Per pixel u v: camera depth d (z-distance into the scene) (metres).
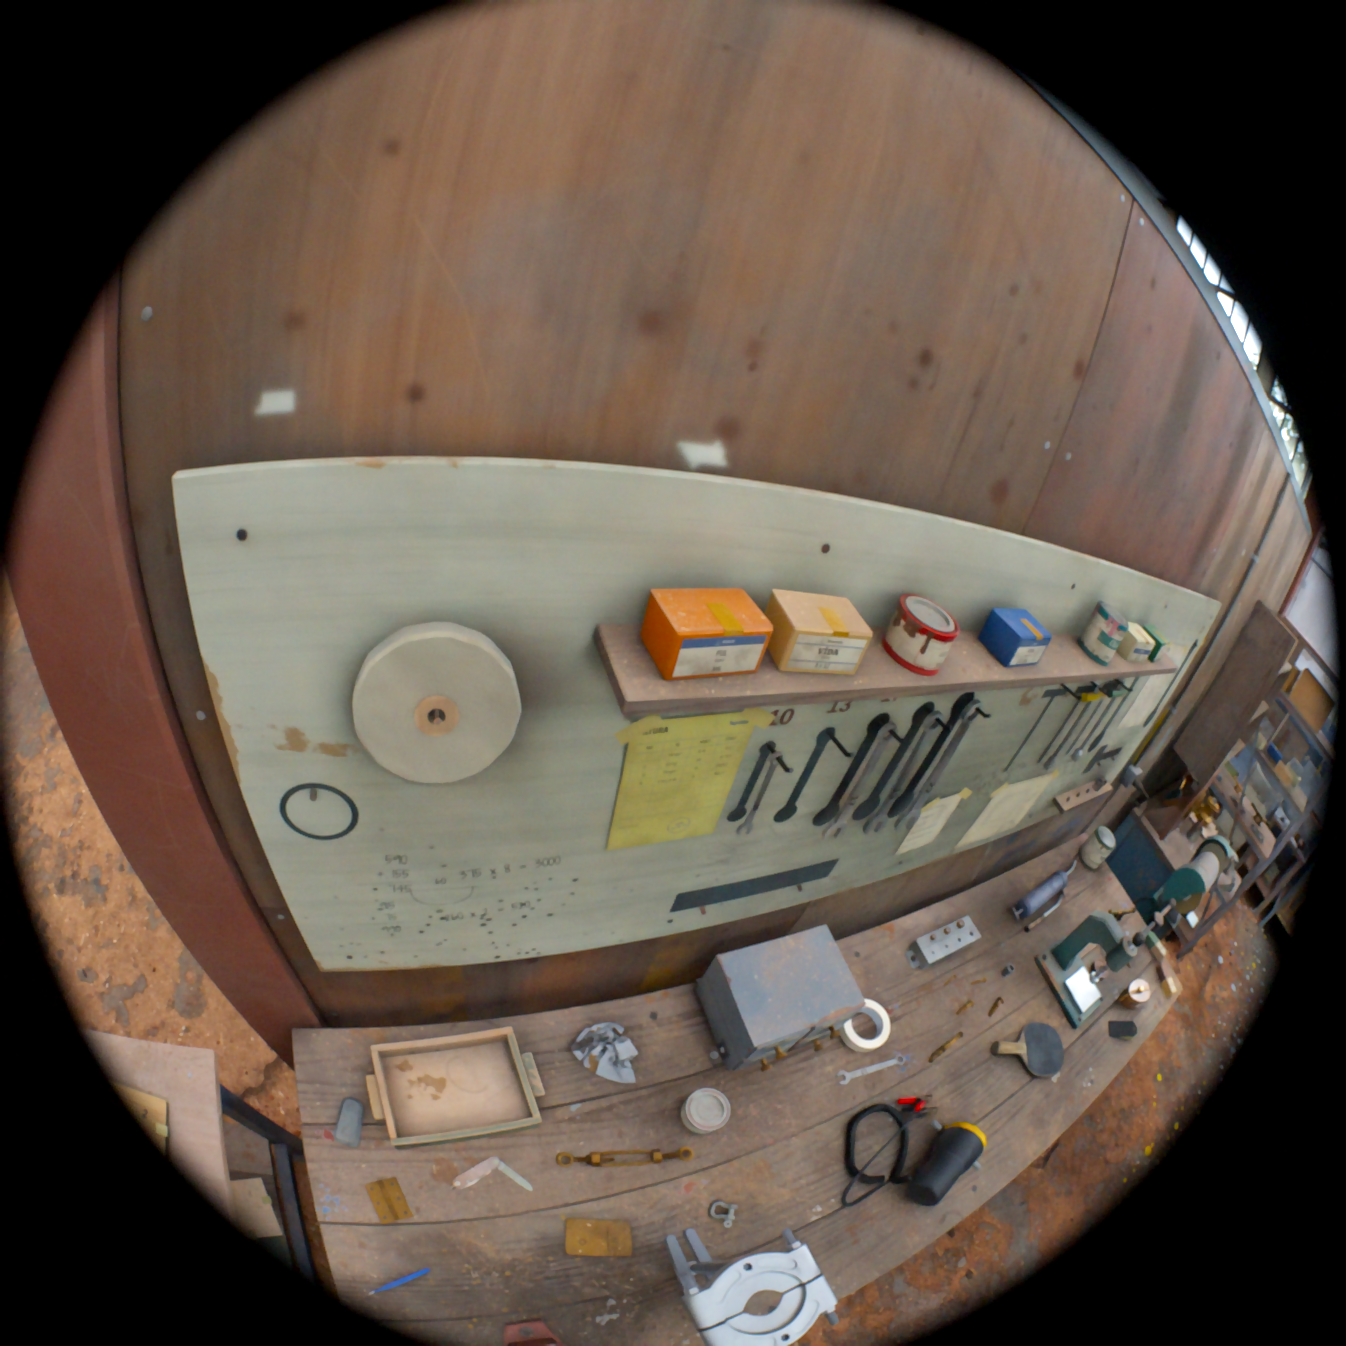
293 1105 1.242
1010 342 0.494
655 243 0.361
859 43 0.266
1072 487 0.663
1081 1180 1.393
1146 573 0.887
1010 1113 0.947
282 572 0.394
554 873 0.748
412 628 0.460
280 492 0.358
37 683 1.889
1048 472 0.632
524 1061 0.886
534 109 0.268
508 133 0.275
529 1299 0.569
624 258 0.362
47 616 0.296
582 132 0.290
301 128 0.214
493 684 0.498
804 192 0.357
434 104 0.242
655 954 1.063
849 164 0.346
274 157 0.220
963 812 1.108
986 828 1.228
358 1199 0.621
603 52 0.249
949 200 0.379
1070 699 1.001
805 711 0.708
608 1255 0.662
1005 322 0.477
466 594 0.469
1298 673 1.861
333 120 0.221
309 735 0.493
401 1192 0.658
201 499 0.331
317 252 0.281
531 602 0.495
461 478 0.408
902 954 1.267
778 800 0.811
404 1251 0.575
